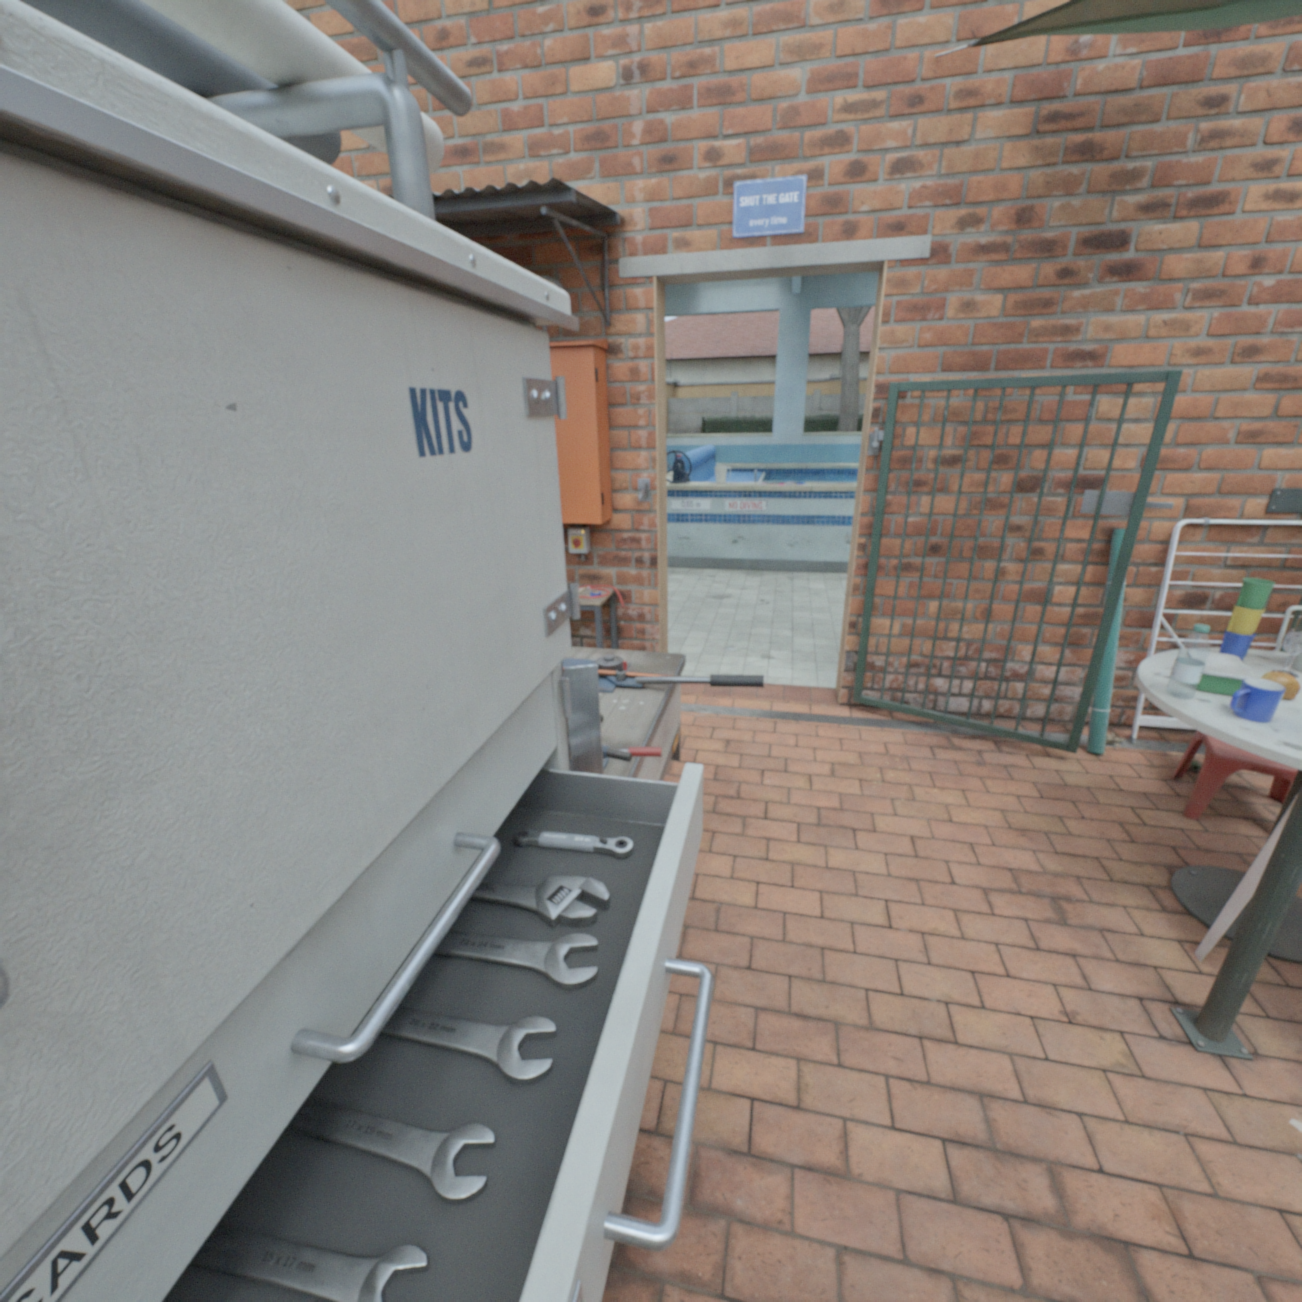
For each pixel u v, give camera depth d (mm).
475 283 415
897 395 2636
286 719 298
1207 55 2127
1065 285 2447
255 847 284
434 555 415
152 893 238
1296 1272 1115
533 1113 425
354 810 351
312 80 470
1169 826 2303
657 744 1372
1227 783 2556
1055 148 2299
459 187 2780
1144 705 2971
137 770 229
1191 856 2147
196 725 251
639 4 2406
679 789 652
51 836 203
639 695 1387
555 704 720
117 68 199
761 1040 1544
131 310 217
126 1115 233
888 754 2824
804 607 4967
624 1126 380
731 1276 1123
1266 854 1567
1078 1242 1160
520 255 2829
